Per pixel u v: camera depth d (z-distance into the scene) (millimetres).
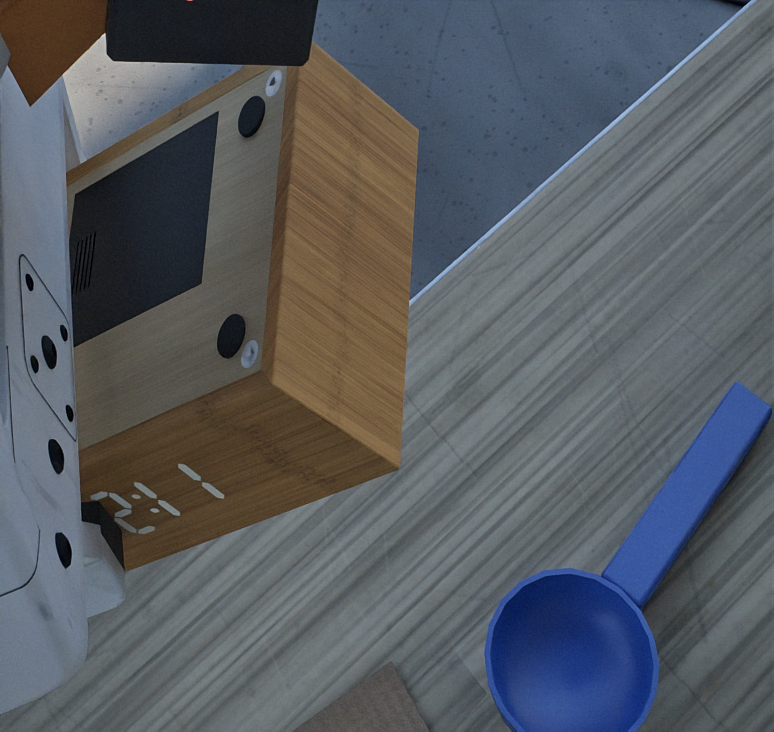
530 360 754
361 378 423
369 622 705
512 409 744
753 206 785
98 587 451
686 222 782
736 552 714
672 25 1965
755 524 719
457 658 698
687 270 772
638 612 684
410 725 682
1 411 380
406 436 740
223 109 443
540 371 752
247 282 417
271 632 704
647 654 679
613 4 1980
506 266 774
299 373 407
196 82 1945
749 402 735
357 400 420
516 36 1963
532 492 728
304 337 411
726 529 719
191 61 392
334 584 712
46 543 381
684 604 705
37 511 381
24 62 398
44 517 384
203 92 451
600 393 747
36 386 399
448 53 1955
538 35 1963
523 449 736
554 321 762
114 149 470
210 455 428
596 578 691
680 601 706
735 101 810
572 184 792
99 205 467
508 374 752
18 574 361
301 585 713
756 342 756
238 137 436
